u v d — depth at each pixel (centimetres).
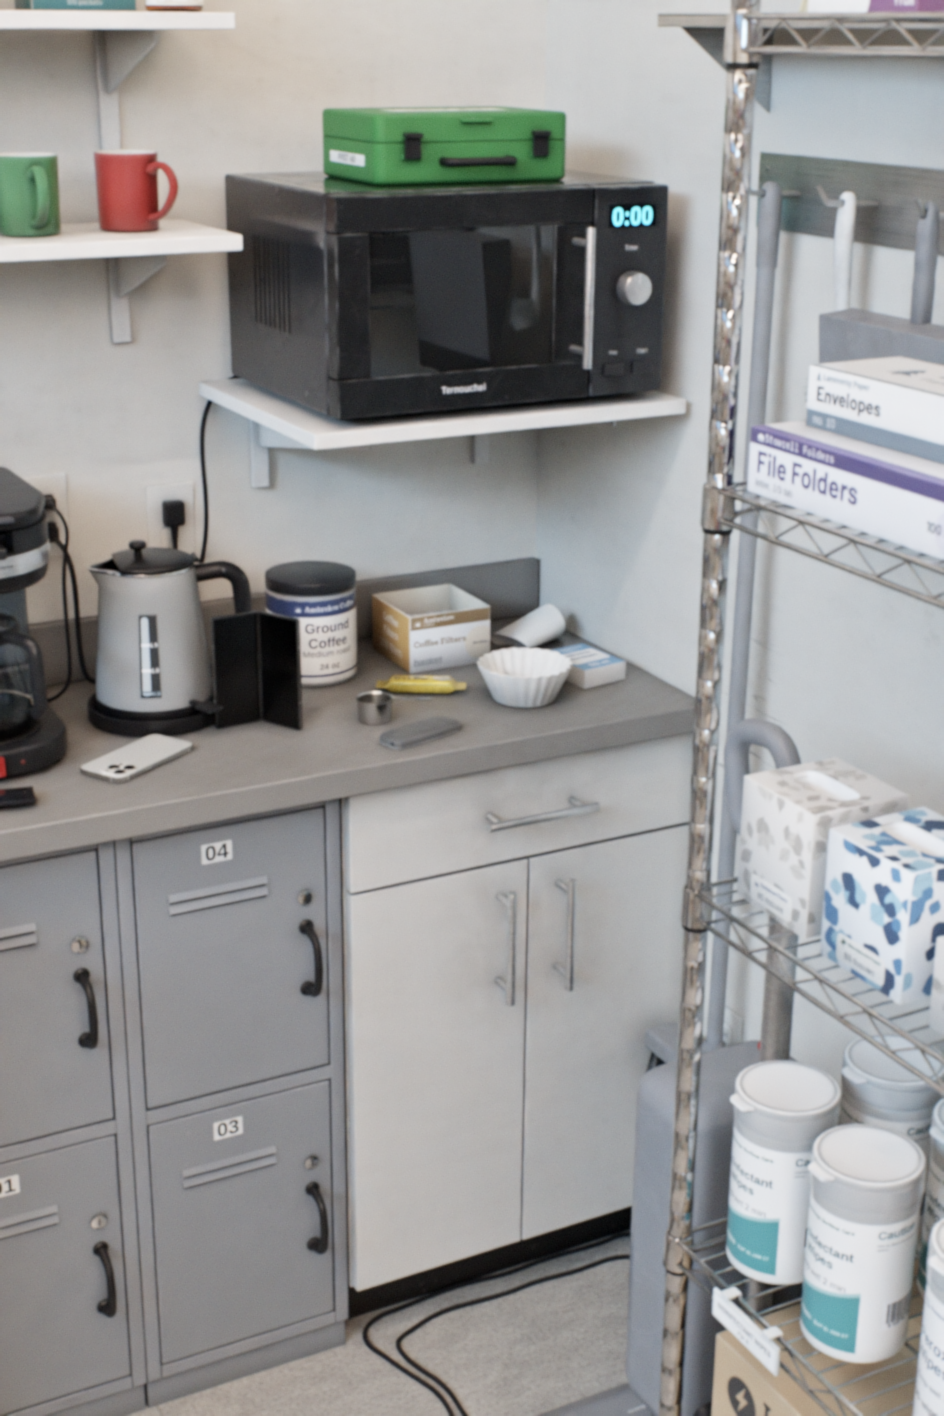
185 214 257.9
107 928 234.3
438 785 248.7
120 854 232.0
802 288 231.2
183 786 232.9
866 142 216.9
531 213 235.8
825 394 168.8
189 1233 254.2
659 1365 224.8
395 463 284.4
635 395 256.7
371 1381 266.8
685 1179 200.8
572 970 263.3
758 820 183.2
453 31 267.7
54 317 253.9
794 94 226.9
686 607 264.8
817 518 235.5
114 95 247.3
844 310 212.4
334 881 247.7
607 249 242.4
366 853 246.8
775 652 247.7
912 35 207.6
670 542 265.8
